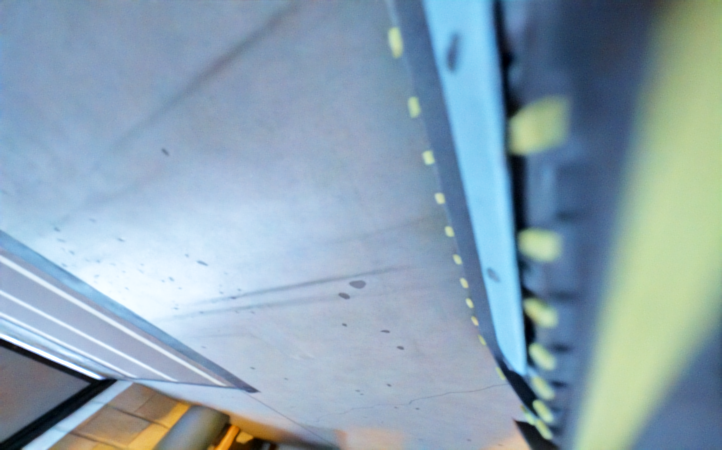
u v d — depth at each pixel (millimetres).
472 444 431
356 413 443
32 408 559
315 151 129
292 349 307
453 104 72
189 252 212
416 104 98
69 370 635
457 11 51
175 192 168
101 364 591
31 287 327
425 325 216
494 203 72
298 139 127
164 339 367
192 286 251
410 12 79
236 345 336
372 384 334
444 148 104
